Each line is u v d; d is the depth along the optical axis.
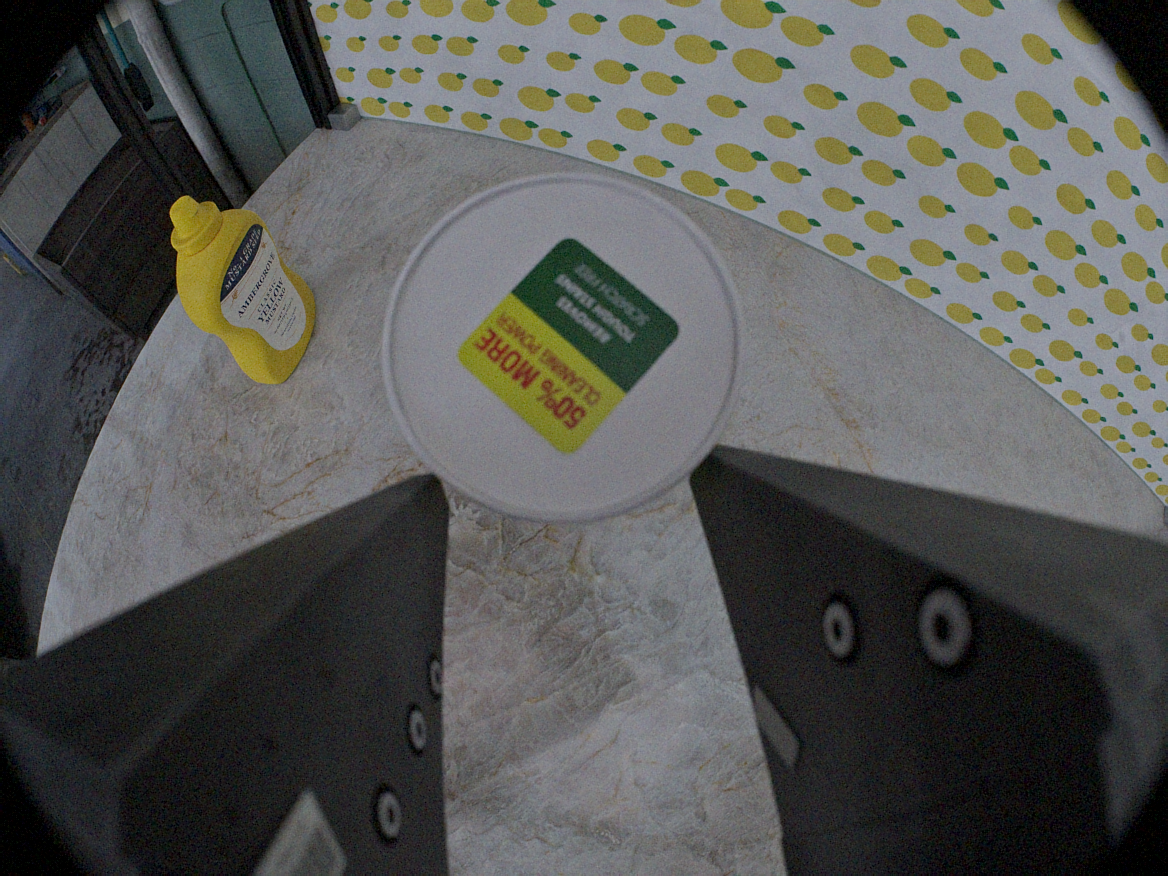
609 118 0.417
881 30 0.223
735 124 0.369
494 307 0.092
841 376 0.418
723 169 0.422
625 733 0.328
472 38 0.365
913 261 0.405
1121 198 0.191
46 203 0.815
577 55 0.357
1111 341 0.308
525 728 0.327
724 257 0.451
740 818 0.307
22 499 1.087
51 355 1.281
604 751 0.323
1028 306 0.358
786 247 0.460
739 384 0.090
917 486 0.054
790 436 0.399
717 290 0.093
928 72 0.233
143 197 1.011
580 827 0.304
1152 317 0.244
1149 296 0.232
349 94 0.472
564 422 0.092
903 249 0.399
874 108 0.289
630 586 0.360
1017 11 0.135
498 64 0.390
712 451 0.096
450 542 0.364
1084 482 0.401
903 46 0.225
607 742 0.325
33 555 1.031
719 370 0.092
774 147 0.373
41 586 1.003
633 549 0.368
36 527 1.065
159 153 0.280
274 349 0.363
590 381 0.092
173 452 0.374
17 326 1.334
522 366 0.092
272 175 0.480
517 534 0.368
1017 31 0.150
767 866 0.292
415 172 0.475
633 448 0.092
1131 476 0.408
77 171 0.896
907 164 0.318
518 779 0.314
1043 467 0.403
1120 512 0.391
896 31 0.217
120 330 1.172
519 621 0.350
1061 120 0.185
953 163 0.290
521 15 0.328
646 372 0.092
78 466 1.151
